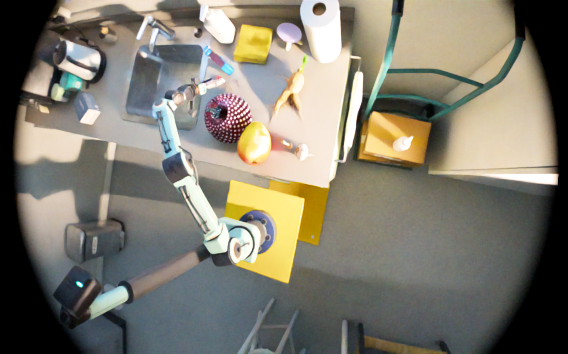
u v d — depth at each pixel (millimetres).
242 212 1035
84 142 1931
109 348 1877
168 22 1056
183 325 1989
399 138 1091
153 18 906
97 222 2023
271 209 1004
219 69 976
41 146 1562
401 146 1076
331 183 1730
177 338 2002
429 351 1369
